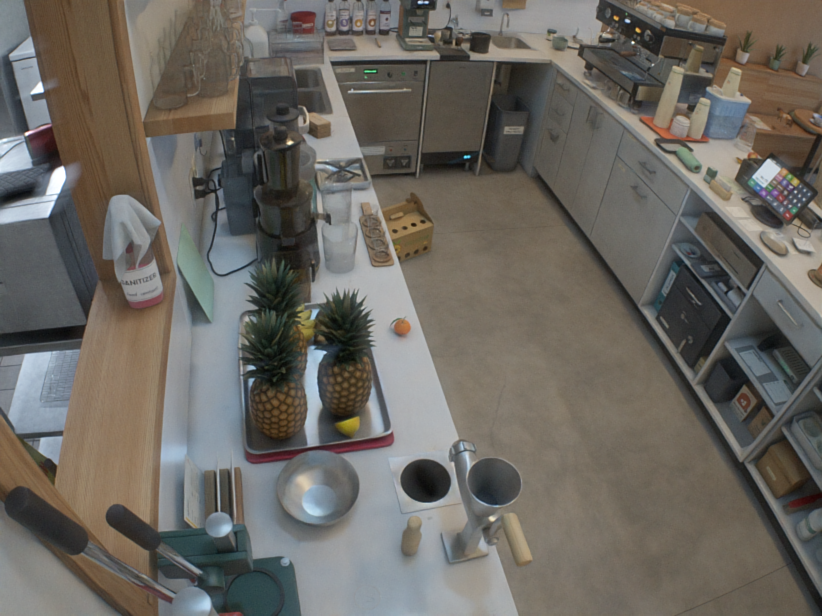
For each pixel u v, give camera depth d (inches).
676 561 77.18
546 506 84.23
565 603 72.46
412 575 40.72
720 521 82.29
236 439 48.61
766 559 76.67
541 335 112.38
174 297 49.97
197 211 69.24
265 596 37.90
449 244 132.80
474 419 96.08
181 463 44.21
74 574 20.23
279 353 43.20
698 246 103.32
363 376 47.33
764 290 79.30
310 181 68.16
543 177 151.84
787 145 177.62
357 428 48.64
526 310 117.60
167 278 47.42
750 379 84.70
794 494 80.80
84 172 39.17
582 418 97.47
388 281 65.94
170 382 44.39
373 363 54.91
